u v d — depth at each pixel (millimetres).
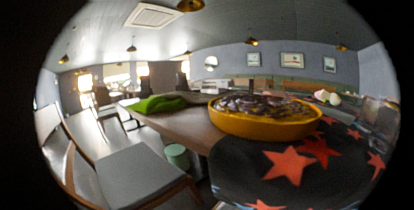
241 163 109
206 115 256
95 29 639
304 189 65
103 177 208
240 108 185
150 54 4078
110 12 449
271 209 91
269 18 1433
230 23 1908
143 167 346
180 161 755
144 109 265
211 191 601
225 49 3826
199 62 4712
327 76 2197
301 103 224
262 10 1163
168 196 260
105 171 247
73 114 2200
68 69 1293
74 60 1135
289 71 2901
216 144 136
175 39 2800
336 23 572
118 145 1045
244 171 106
